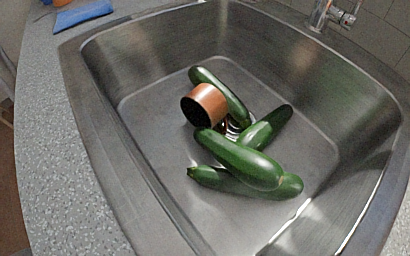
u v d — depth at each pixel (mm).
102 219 136
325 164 350
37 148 170
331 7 275
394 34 256
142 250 121
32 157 163
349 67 281
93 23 342
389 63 294
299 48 348
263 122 352
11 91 1033
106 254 120
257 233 280
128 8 381
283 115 369
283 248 218
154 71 451
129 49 371
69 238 123
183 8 381
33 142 174
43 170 156
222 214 299
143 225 133
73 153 169
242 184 287
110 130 182
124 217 134
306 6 387
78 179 154
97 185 152
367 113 286
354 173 234
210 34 479
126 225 131
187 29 427
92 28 319
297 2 400
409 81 266
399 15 229
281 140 383
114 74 385
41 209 134
